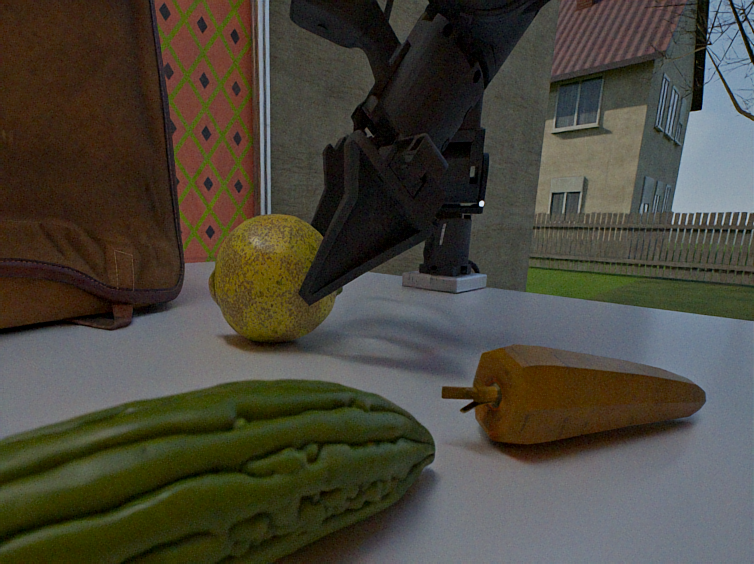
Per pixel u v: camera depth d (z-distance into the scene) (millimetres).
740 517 128
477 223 3989
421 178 227
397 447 116
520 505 132
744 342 324
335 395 109
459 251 548
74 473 71
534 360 154
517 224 4591
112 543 69
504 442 166
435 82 248
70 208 336
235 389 95
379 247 255
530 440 156
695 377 247
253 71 894
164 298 402
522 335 336
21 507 65
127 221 371
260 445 88
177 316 386
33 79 301
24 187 310
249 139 923
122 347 290
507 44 252
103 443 77
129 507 72
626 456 161
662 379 177
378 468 109
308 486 92
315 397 104
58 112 316
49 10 304
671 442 172
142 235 384
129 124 359
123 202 366
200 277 652
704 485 144
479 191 558
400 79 254
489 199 4071
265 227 275
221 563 85
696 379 244
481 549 114
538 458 159
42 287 328
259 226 276
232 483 82
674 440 174
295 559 110
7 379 230
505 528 122
